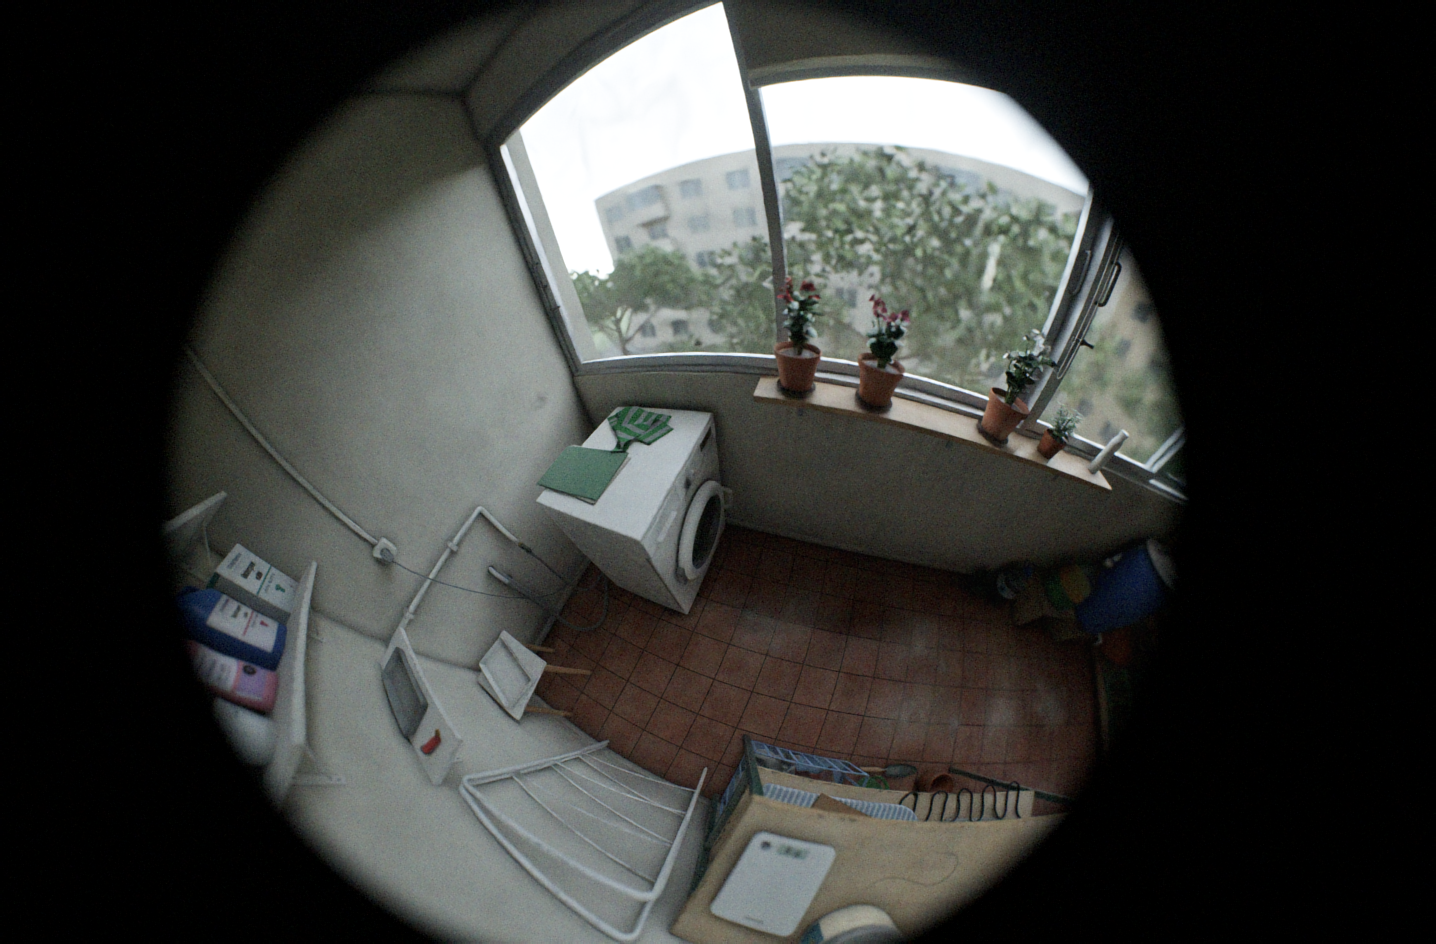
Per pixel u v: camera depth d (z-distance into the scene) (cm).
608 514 78.1
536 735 68.0
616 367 112.0
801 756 68.6
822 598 119.3
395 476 57.2
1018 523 55.2
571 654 125.5
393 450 55.3
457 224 44.8
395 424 54.3
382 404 48.5
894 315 41.4
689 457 89.0
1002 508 58.1
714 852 27.7
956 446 59.4
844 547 131.5
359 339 35.2
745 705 93.4
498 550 102.7
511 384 93.9
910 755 49.0
